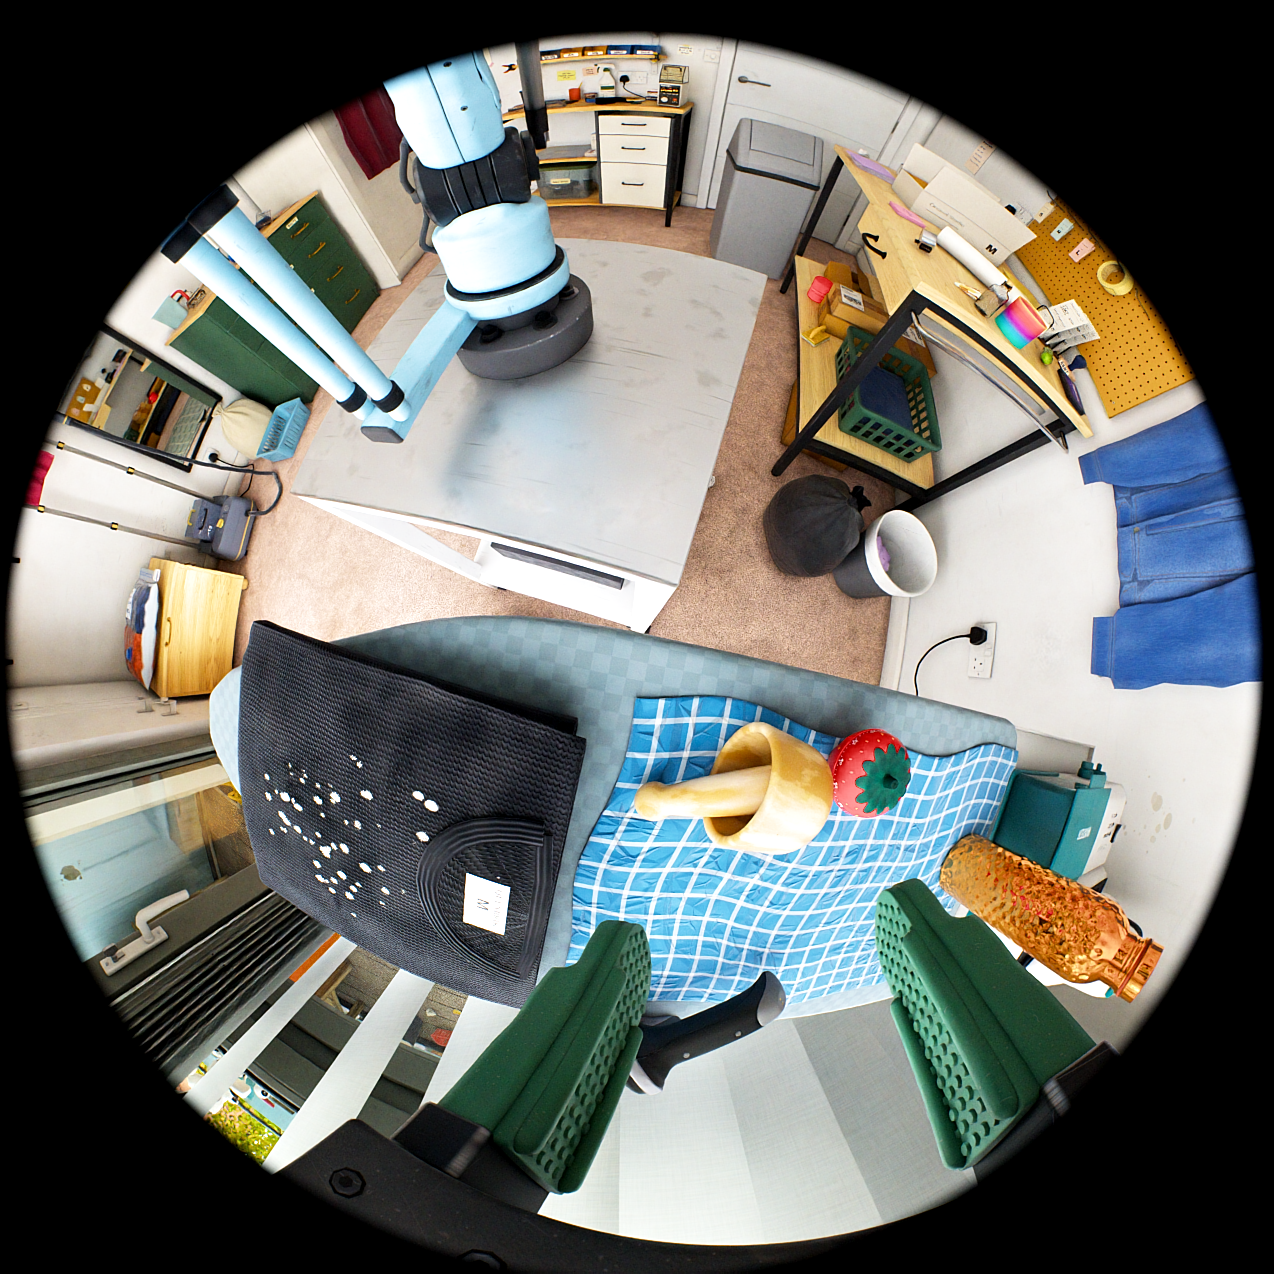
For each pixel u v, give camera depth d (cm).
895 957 5.4
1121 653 25.8
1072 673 40.3
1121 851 18.4
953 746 26.0
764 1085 22.5
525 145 7.3
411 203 68.2
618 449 30.5
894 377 79.4
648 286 30.2
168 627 66.1
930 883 26.1
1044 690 47.8
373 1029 20.8
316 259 55.9
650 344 30.4
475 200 10.6
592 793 25.6
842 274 77.3
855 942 26.1
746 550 113.3
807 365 86.8
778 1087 21.3
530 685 25.4
